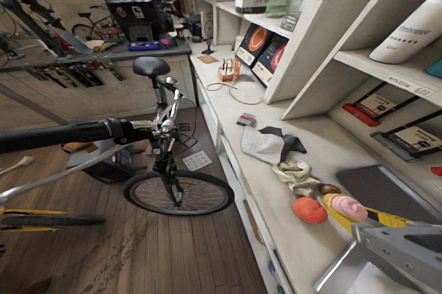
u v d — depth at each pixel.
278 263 0.538
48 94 1.390
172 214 1.047
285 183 0.484
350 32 0.341
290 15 0.495
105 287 0.844
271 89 0.700
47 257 0.943
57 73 1.168
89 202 1.171
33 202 1.183
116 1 1.108
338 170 0.511
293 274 0.338
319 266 0.346
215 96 0.846
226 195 0.824
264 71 0.868
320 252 0.363
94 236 1.014
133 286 0.844
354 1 0.415
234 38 1.440
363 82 0.535
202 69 1.096
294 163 0.499
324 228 0.397
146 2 1.111
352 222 0.231
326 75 0.458
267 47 0.920
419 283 0.323
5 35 2.002
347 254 0.348
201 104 1.875
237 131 0.652
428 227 0.199
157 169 0.546
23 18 0.912
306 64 0.596
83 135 0.186
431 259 0.144
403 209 0.419
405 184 0.452
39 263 0.924
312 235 0.387
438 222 0.396
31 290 0.774
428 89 0.254
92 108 1.657
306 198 0.399
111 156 1.061
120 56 1.180
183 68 1.418
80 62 1.150
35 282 0.866
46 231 1.042
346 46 0.371
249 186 0.483
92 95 1.499
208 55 1.272
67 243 0.991
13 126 1.666
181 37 1.393
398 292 0.260
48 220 0.709
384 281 0.290
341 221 0.247
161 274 0.874
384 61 0.317
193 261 0.910
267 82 0.834
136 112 1.849
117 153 1.156
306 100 0.570
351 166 0.520
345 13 0.440
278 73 0.622
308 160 0.541
